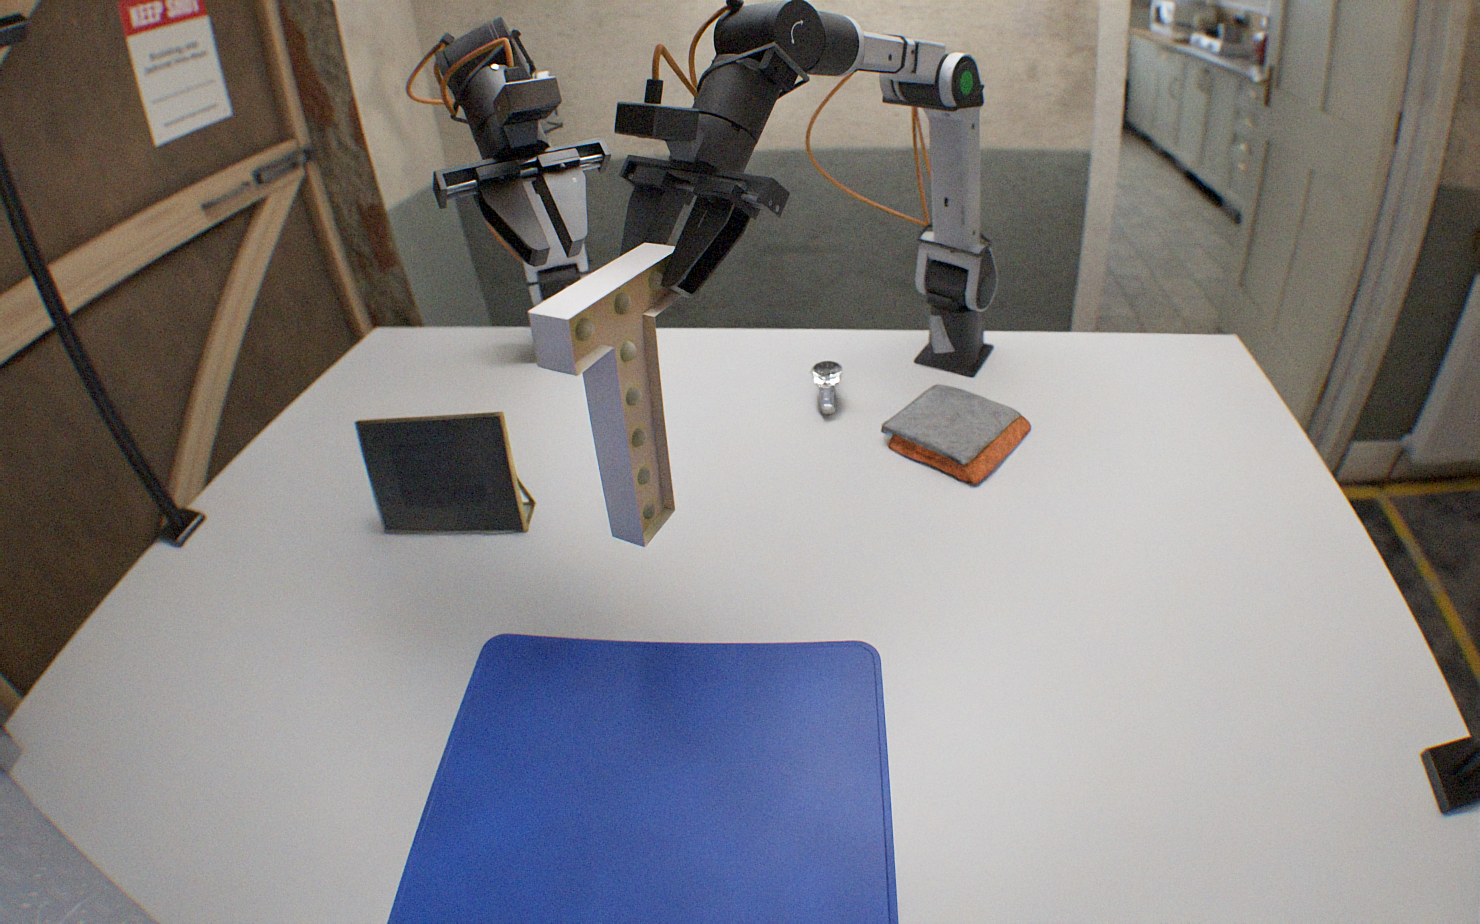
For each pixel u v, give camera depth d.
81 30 0.700
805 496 0.730
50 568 0.685
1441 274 1.277
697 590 0.625
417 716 0.495
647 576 0.643
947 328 0.888
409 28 1.365
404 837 0.394
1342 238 1.491
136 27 0.816
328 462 0.819
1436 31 1.021
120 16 0.775
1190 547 0.605
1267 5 3.379
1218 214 3.519
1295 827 0.342
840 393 0.893
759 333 1.045
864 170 1.437
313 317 1.390
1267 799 0.369
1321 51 1.514
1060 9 1.189
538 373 0.989
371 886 0.352
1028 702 0.490
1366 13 1.261
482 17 1.359
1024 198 1.410
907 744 0.471
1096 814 0.395
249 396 1.195
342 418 0.912
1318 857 0.315
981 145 1.366
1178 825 0.372
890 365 0.942
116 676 0.474
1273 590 0.538
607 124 1.464
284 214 1.246
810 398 0.888
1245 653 0.488
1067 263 1.471
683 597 0.618
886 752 0.466
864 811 0.424
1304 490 0.642
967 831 0.402
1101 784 0.416
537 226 0.497
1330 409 1.592
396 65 1.343
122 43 0.794
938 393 0.822
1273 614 0.515
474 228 1.661
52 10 0.630
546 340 0.395
